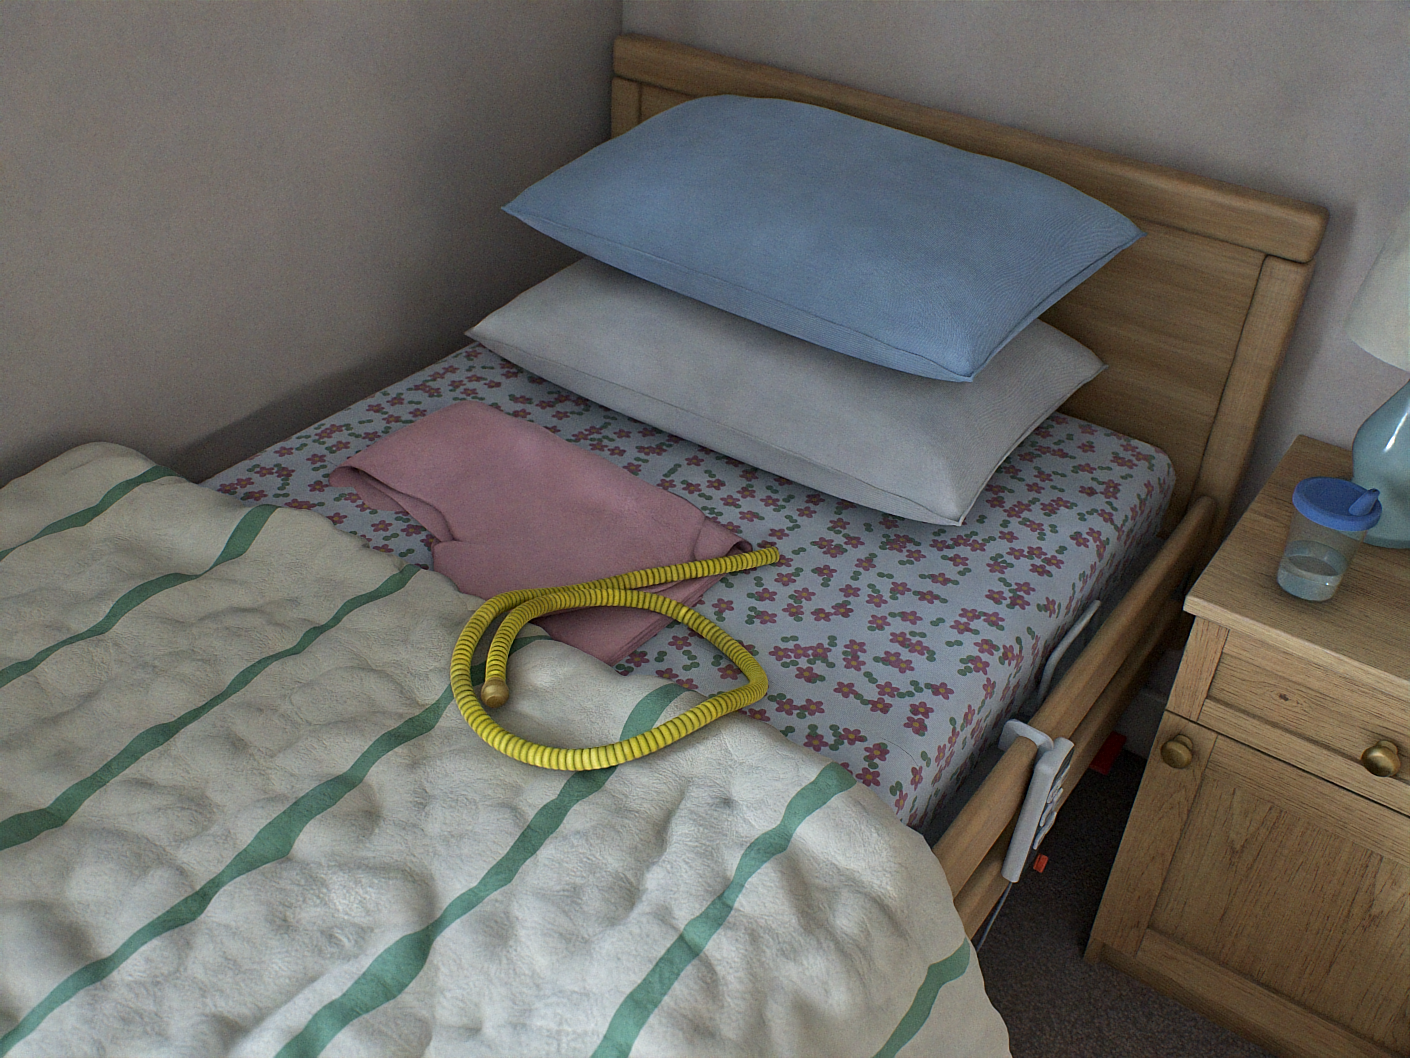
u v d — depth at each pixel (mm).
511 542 1439
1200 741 1478
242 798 1062
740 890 999
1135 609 1536
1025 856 1391
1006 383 1543
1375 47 1474
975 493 1445
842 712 1270
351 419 1659
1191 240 1620
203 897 986
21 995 911
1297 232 1533
